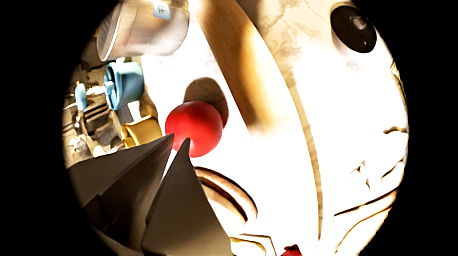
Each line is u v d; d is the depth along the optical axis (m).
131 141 0.165
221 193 0.191
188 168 0.052
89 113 0.784
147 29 0.080
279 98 0.088
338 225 0.135
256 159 0.160
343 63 0.087
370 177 0.108
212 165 0.191
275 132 0.092
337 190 0.134
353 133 0.105
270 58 0.086
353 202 0.129
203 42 0.127
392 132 0.077
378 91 0.077
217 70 0.135
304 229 0.122
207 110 0.125
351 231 0.121
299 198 0.107
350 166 0.117
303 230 0.123
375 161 0.100
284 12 0.087
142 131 0.172
